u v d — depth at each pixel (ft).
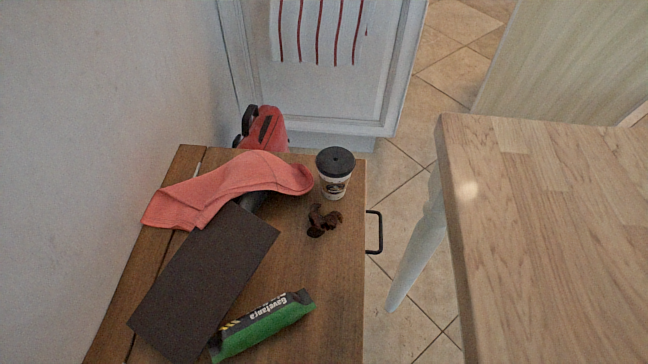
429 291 3.730
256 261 2.014
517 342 1.086
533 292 1.187
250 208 2.312
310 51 3.491
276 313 1.921
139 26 2.187
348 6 3.104
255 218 2.099
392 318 3.552
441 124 1.702
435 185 1.924
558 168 1.535
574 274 1.229
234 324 1.888
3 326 1.490
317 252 2.338
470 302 1.175
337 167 2.317
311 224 2.445
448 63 6.288
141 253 2.309
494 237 1.319
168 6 2.521
